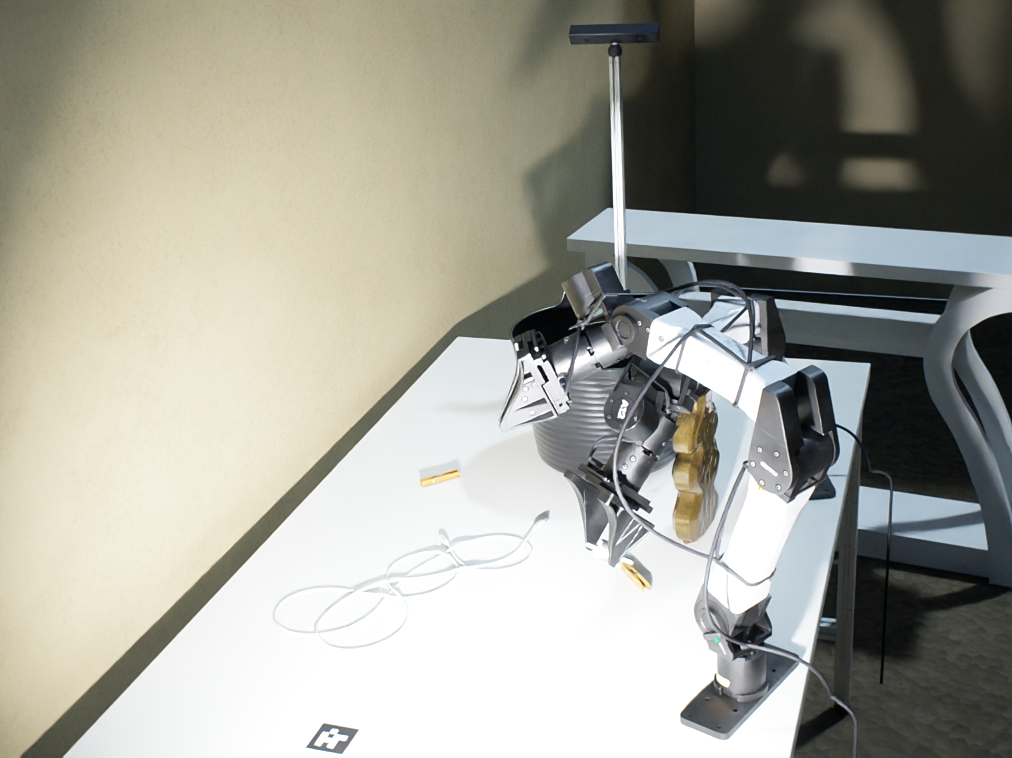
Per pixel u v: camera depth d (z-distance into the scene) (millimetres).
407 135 2770
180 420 2063
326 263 2476
